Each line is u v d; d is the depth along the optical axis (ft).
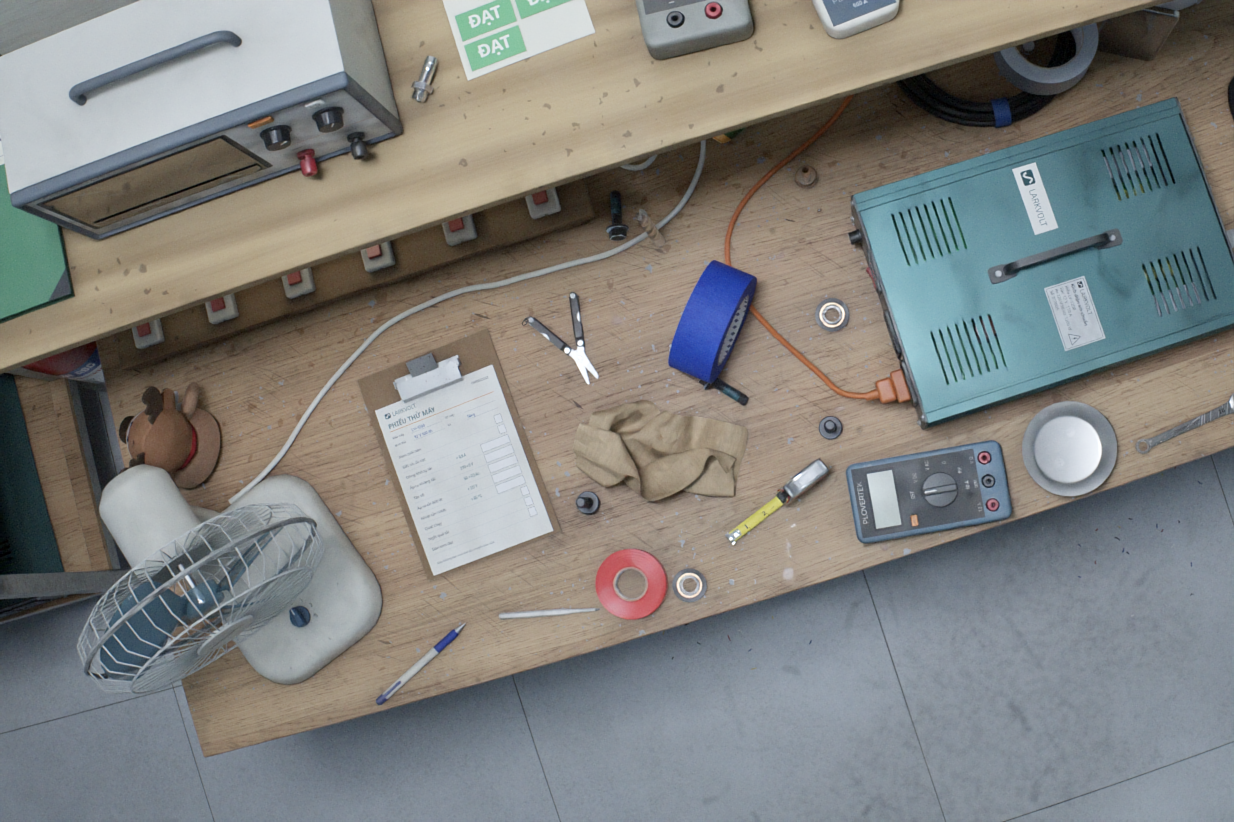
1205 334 5.277
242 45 3.576
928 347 5.162
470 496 5.387
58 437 7.124
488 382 5.455
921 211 5.237
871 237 5.220
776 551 5.382
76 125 3.540
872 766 7.724
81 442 7.154
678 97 4.088
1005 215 5.238
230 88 3.558
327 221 4.023
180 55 3.495
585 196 5.480
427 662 5.278
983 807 7.693
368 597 5.239
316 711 5.261
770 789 7.697
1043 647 7.833
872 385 5.481
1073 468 5.402
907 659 7.816
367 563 5.353
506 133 4.067
